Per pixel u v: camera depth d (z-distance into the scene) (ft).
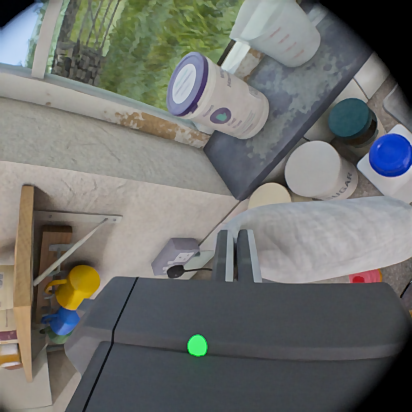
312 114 1.339
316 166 1.360
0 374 2.245
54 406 3.426
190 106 1.320
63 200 1.303
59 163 1.155
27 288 0.821
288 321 0.183
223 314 0.201
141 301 0.228
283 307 0.197
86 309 0.281
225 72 1.351
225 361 0.170
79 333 0.213
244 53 1.601
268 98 1.604
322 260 0.487
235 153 1.857
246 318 0.193
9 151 1.039
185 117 1.449
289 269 0.494
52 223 1.417
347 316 0.175
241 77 1.739
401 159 0.781
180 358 0.178
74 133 1.391
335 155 1.266
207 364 0.170
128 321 0.208
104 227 1.626
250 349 0.170
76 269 1.714
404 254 0.545
